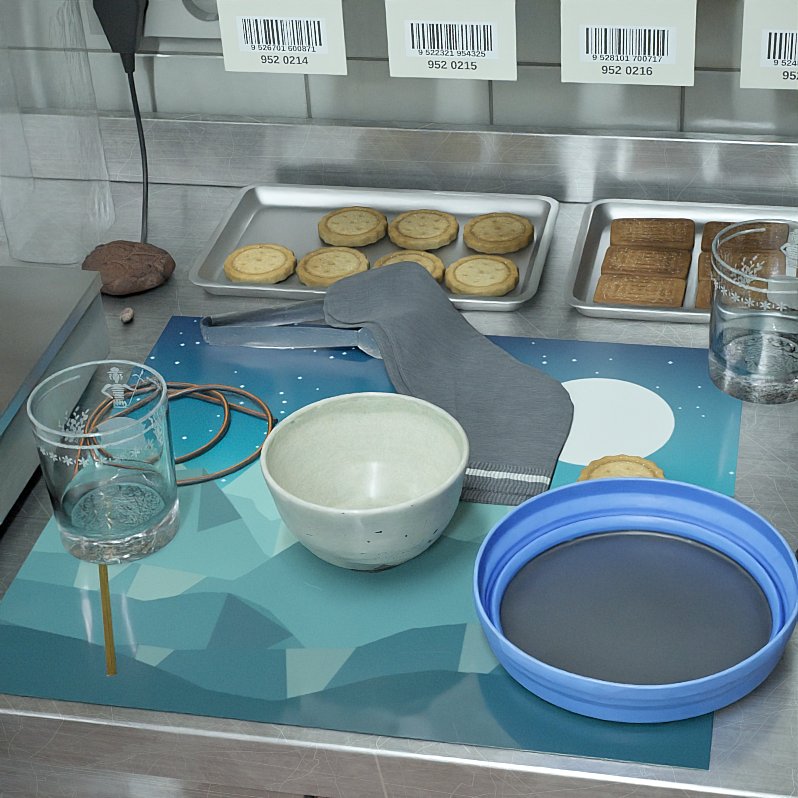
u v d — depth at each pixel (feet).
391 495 3.501
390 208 4.631
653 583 3.306
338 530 3.200
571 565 3.372
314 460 3.484
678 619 3.218
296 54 3.543
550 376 3.926
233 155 4.752
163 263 4.382
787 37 3.313
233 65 3.586
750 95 4.415
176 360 4.085
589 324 4.120
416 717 3.074
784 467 3.618
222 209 4.705
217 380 4.005
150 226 4.649
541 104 4.544
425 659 3.196
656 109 4.486
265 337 4.095
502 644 3.069
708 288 4.162
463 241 4.474
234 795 3.254
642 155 4.503
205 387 3.933
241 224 4.604
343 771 3.060
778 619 3.168
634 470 3.586
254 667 3.204
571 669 3.134
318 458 3.489
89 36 4.707
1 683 3.208
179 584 3.412
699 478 3.596
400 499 3.491
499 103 4.567
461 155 4.610
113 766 3.178
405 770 3.026
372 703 3.109
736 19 4.311
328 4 3.468
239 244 4.529
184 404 3.931
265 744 3.063
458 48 3.463
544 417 3.783
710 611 3.236
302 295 4.263
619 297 4.153
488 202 4.571
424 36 3.464
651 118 4.503
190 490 3.663
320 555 3.305
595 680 2.963
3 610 3.378
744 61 3.357
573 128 4.541
